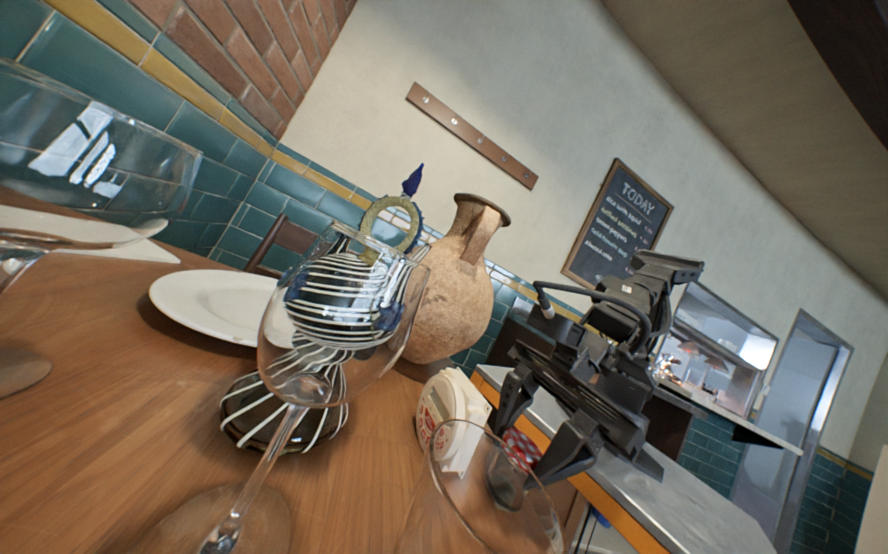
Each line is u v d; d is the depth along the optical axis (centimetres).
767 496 249.8
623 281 37.4
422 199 116.2
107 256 33.7
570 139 139.7
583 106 140.5
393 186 111.6
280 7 69.0
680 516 38.7
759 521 248.4
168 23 49.1
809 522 248.5
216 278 36.7
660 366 207.7
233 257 95.5
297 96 93.8
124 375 19.8
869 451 256.8
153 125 54.1
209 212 81.3
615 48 143.9
